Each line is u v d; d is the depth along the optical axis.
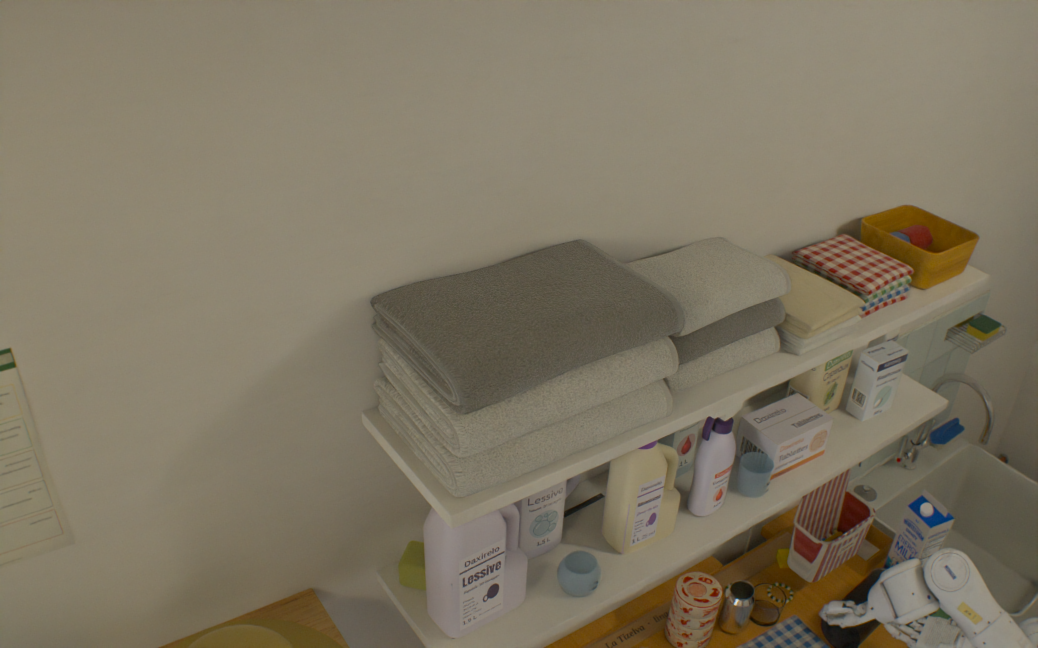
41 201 0.825
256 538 1.193
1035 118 2.072
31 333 0.878
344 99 0.979
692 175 1.381
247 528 1.176
